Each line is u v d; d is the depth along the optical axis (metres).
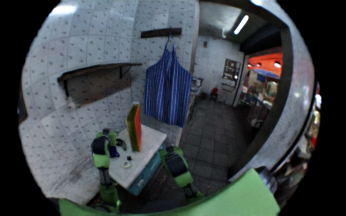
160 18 0.540
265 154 0.573
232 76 3.211
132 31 0.676
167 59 0.630
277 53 1.151
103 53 0.529
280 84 0.424
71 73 0.248
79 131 0.493
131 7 0.485
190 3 0.392
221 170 1.141
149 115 0.971
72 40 0.248
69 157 0.378
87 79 0.486
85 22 0.251
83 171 0.495
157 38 0.634
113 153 0.522
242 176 0.082
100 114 0.679
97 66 0.402
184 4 0.412
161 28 0.582
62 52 0.222
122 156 0.587
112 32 0.502
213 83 3.710
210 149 1.562
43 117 0.184
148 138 0.796
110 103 0.761
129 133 0.557
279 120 0.420
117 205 0.203
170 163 0.270
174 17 0.502
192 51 0.611
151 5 0.489
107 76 0.649
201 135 1.911
